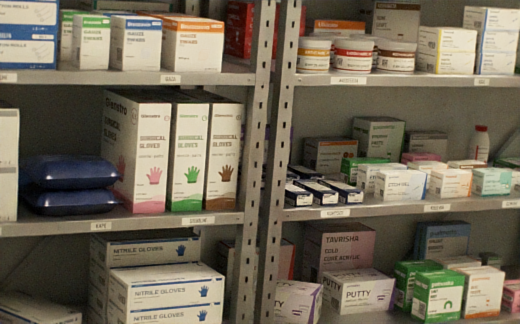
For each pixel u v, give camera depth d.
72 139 2.887
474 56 2.851
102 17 2.393
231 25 2.900
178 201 2.576
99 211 2.495
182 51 2.471
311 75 2.619
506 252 3.655
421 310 3.010
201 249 3.071
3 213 2.385
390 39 2.824
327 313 3.028
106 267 2.688
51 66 2.360
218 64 2.517
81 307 2.933
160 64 2.547
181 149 2.548
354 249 3.179
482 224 3.580
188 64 2.485
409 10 3.092
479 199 2.949
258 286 2.717
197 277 2.649
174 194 2.567
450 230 3.406
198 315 2.660
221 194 2.625
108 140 2.659
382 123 3.162
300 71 2.652
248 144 2.595
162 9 2.727
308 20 2.969
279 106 2.597
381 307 3.084
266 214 2.669
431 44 2.817
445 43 2.804
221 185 2.620
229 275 3.058
